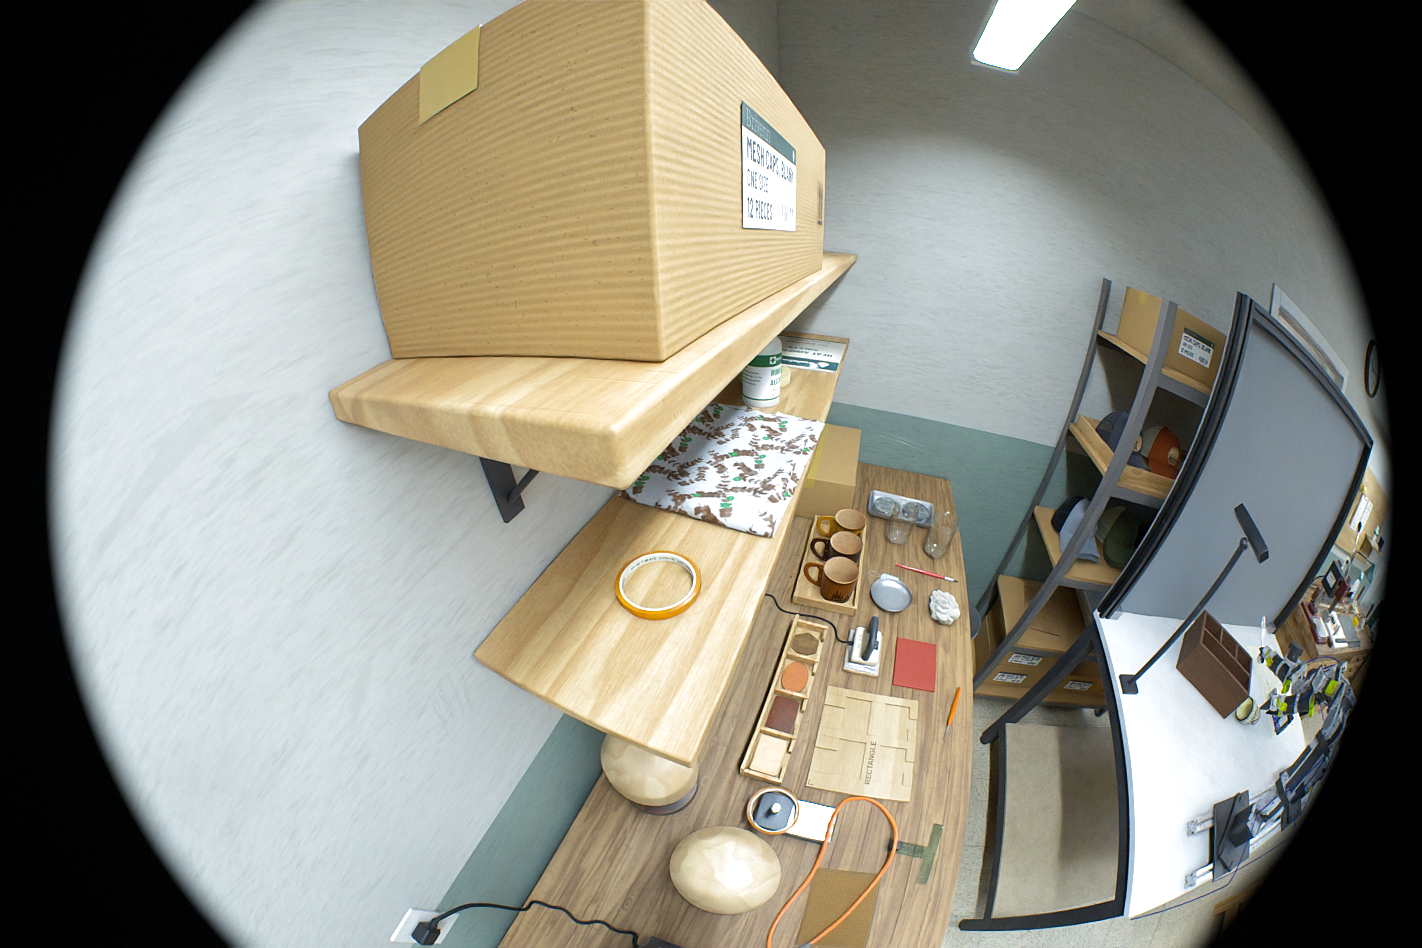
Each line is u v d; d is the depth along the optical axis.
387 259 0.163
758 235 0.221
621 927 0.374
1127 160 0.502
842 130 0.863
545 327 0.155
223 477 0.113
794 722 0.694
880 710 0.700
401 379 0.166
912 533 1.141
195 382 0.083
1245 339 0.293
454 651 0.319
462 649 0.329
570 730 0.536
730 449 0.632
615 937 0.356
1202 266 0.519
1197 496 0.543
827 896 0.417
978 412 1.200
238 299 0.098
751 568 0.438
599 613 0.388
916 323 1.130
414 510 0.267
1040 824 0.785
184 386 0.076
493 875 0.346
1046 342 0.975
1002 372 1.094
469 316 0.165
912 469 1.414
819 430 0.691
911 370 1.221
